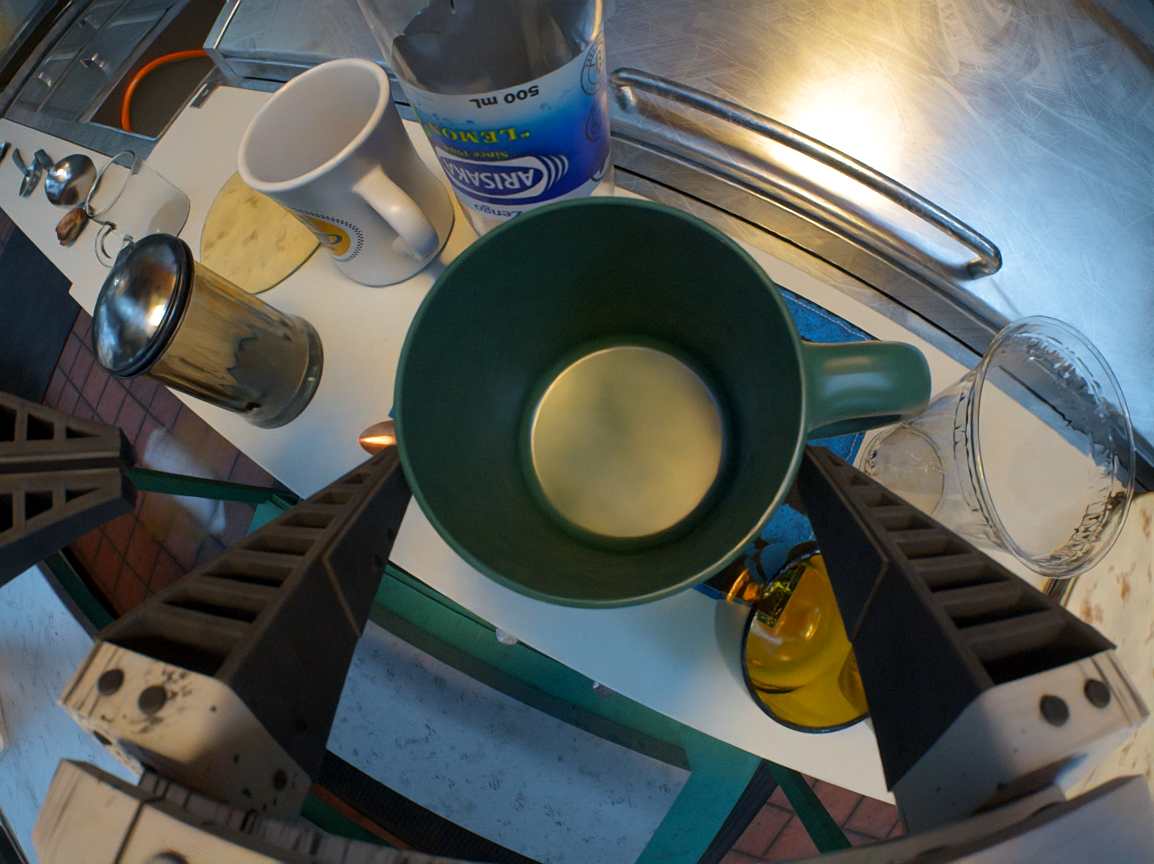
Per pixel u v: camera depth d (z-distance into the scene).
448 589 0.283
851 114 0.252
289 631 0.065
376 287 0.318
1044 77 0.204
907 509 0.083
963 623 0.062
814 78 0.253
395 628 0.889
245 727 0.051
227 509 1.276
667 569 0.115
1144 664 0.201
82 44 0.578
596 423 0.198
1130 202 0.200
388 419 0.302
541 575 0.110
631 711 0.895
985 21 0.209
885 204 0.256
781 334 0.099
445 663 0.843
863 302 0.305
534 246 0.117
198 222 0.350
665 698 0.262
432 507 0.102
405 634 0.885
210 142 0.369
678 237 0.108
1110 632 0.211
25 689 0.273
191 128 0.378
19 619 0.284
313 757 0.065
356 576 0.086
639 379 0.197
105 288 0.178
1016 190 0.229
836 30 0.242
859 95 0.248
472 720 0.821
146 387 1.379
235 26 0.349
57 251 0.439
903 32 0.230
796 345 0.093
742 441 0.170
